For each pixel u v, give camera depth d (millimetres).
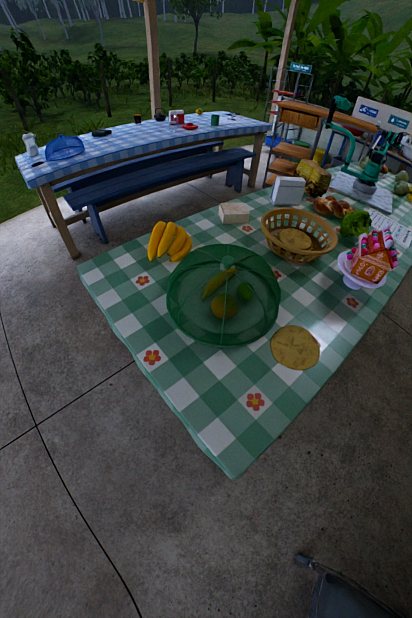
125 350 1397
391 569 767
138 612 672
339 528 877
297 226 934
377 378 1362
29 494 880
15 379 1223
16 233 2067
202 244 858
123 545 811
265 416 512
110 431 1118
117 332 654
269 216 880
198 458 1074
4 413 1096
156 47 1815
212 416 507
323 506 945
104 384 1263
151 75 2034
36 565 722
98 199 1656
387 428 1172
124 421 1154
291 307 703
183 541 846
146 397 1239
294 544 844
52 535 792
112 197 1839
